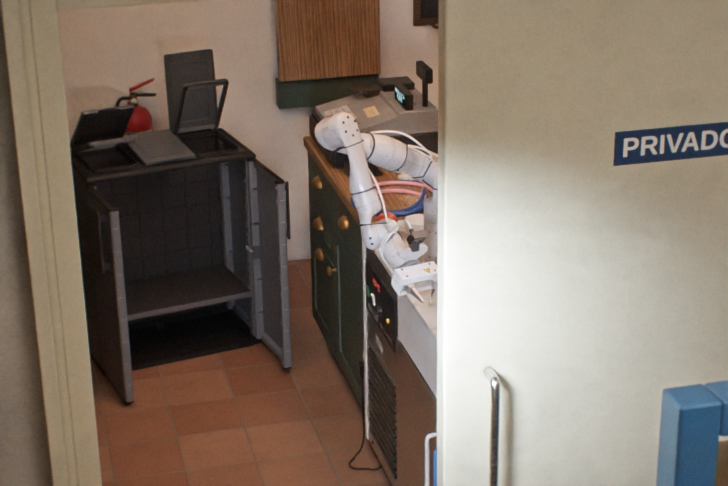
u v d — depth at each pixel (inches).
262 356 237.06
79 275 116.60
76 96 253.42
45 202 113.77
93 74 252.77
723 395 114.10
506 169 118.96
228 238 247.08
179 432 214.23
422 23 263.16
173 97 235.88
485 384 125.82
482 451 128.21
